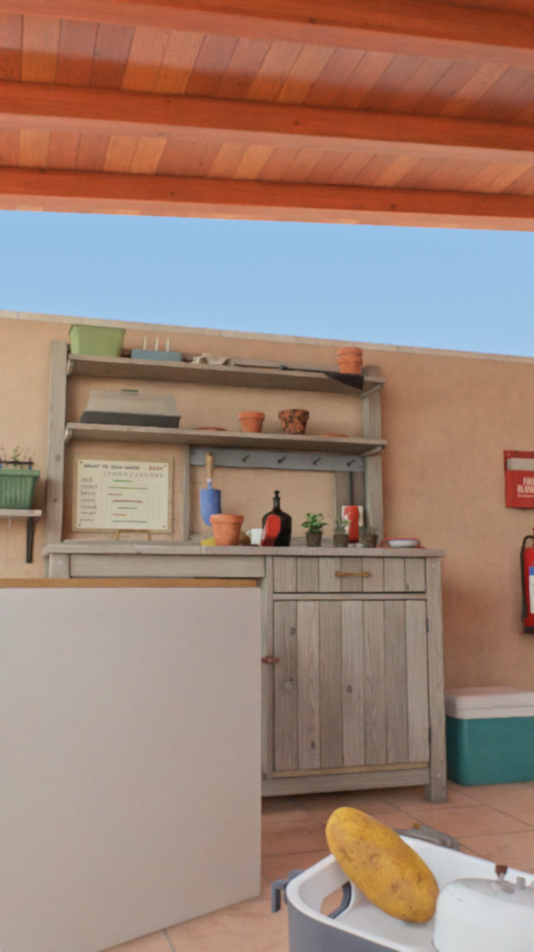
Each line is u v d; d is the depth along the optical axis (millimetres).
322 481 3642
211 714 2050
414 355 3845
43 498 3299
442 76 3062
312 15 2512
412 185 3955
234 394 3576
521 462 3881
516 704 3352
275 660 2881
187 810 1975
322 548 2974
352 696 2958
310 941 651
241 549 2889
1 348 3323
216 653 2077
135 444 3429
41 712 1742
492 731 3310
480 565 3812
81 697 1809
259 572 2924
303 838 2583
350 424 3712
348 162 3670
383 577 3047
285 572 2943
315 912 656
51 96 2899
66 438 3212
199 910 1973
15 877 1672
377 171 3779
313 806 2956
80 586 1854
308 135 3168
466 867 812
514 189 4095
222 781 2055
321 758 2899
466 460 3856
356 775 2936
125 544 2853
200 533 3461
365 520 3639
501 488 3891
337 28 2539
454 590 3759
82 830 1783
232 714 2095
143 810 1891
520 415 3968
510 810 2904
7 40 2655
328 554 2978
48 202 3546
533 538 3789
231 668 2106
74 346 3216
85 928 1767
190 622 2030
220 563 2888
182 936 1864
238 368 3317
